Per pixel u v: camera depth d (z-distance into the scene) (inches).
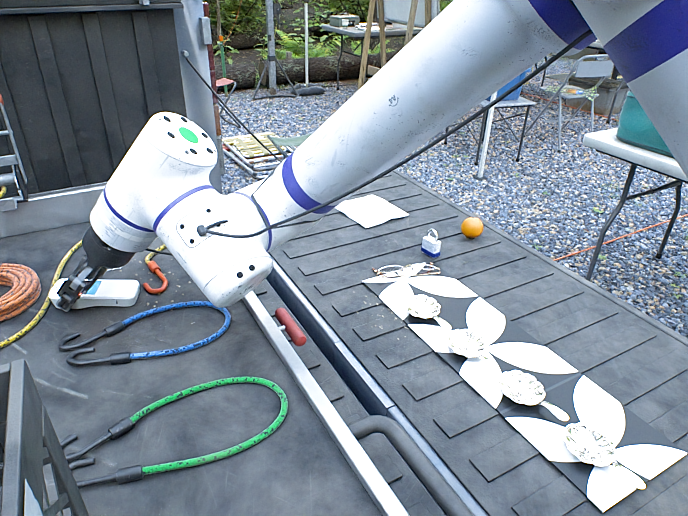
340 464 22.52
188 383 26.62
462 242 47.85
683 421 29.49
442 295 40.05
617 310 39.12
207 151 26.37
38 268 35.99
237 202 26.99
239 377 26.64
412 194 57.30
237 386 26.50
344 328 36.69
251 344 29.38
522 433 28.47
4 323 30.59
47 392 25.86
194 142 26.02
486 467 26.65
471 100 20.27
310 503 20.88
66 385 26.31
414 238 48.34
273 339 29.09
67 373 27.06
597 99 212.39
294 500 20.98
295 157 26.62
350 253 45.69
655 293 98.62
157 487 21.37
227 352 28.75
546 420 29.30
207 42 48.98
